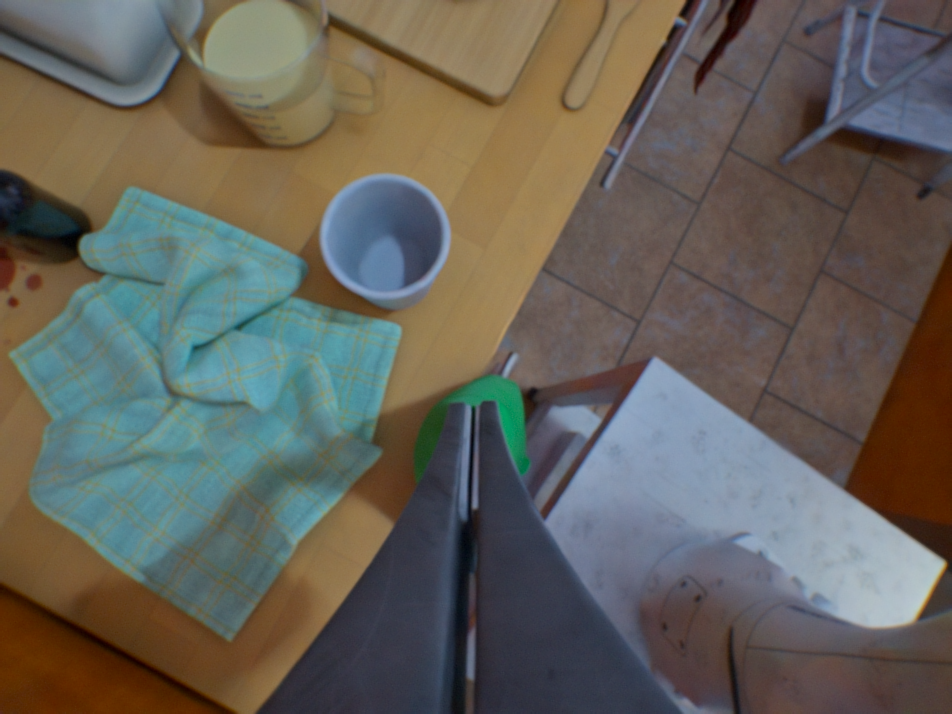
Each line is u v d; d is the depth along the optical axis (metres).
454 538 0.099
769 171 1.499
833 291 1.470
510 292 0.478
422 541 0.098
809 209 1.492
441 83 0.495
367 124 0.487
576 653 0.079
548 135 0.495
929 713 0.301
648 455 0.632
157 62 0.475
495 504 0.103
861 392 1.443
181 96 0.481
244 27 0.428
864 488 1.348
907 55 1.400
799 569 0.628
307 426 0.432
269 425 0.450
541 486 1.056
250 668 0.433
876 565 0.633
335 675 0.080
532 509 0.101
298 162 0.480
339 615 0.088
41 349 0.445
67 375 0.445
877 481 1.322
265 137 0.457
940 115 1.386
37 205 0.399
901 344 1.464
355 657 0.082
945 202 1.517
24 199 0.390
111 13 0.425
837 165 1.511
